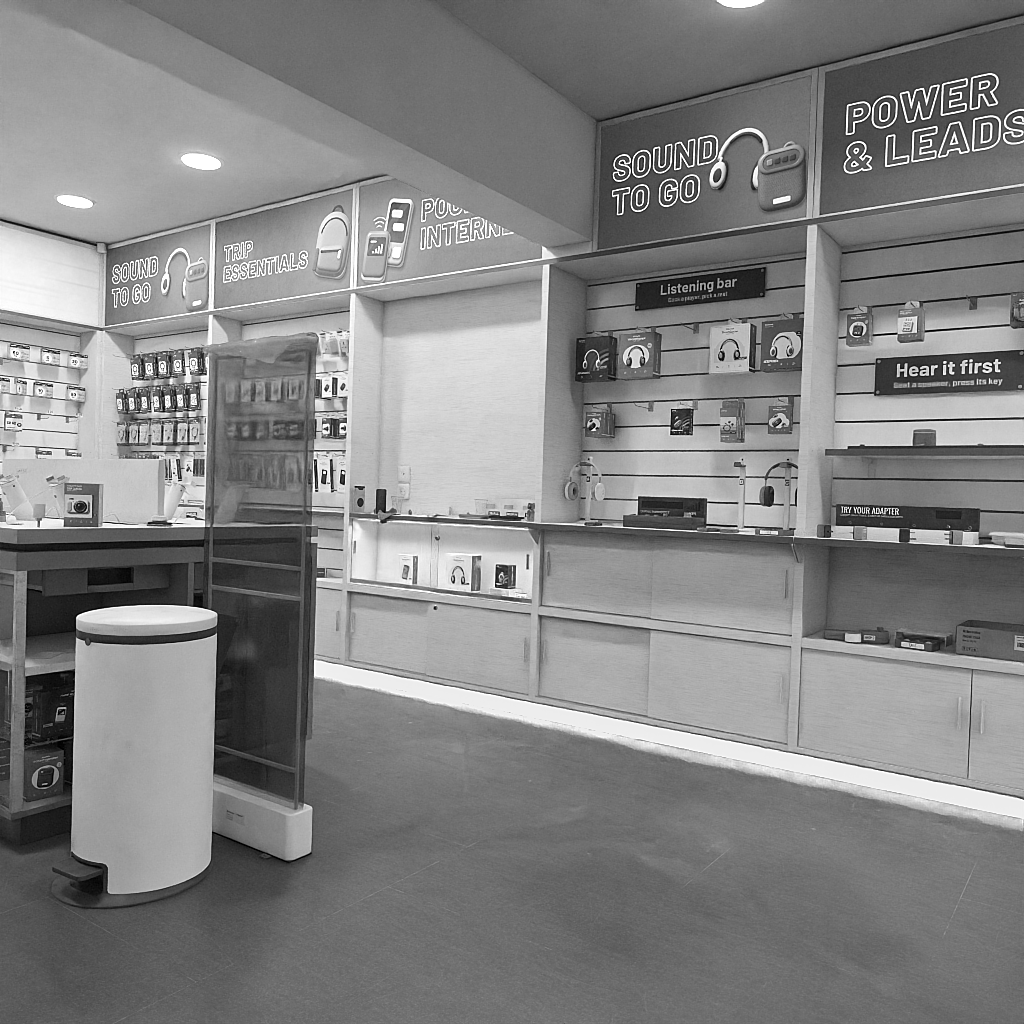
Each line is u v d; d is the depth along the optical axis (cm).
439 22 298.3
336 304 500.8
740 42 316.9
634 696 376.8
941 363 335.4
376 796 297.3
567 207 368.9
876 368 349.0
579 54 329.2
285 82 246.1
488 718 406.2
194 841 227.0
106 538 259.5
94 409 613.5
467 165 313.5
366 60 271.2
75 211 540.3
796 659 334.1
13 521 281.2
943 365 335.0
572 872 242.0
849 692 323.6
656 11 298.6
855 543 314.2
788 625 336.7
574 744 367.9
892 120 315.7
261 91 251.3
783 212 338.4
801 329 350.8
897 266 345.9
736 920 217.3
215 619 234.1
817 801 306.8
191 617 226.2
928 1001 184.3
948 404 335.2
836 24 303.0
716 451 390.1
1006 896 235.8
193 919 208.9
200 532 285.7
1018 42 293.0
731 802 302.9
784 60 328.7
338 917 212.2
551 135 357.0
